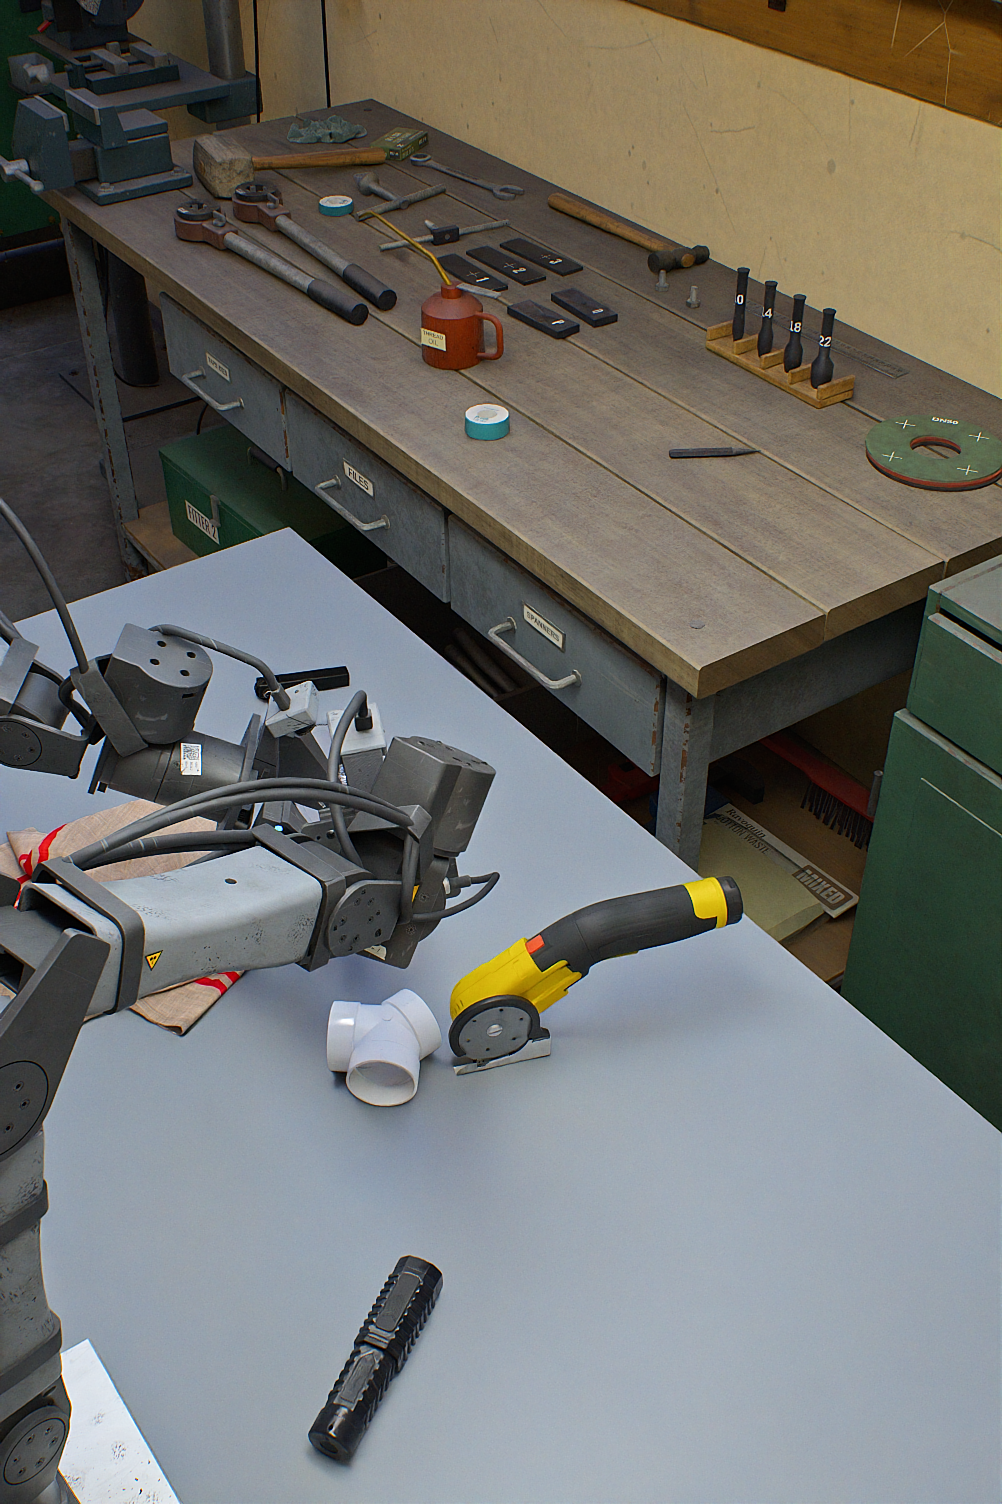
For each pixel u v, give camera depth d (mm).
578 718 2472
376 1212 1145
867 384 1995
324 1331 1070
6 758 1152
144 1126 1207
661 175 2374
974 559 1696
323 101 3163
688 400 1962
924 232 1985
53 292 4435
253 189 2458
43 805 1504
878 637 1803
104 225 2459
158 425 3820
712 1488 982
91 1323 1075
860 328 2143
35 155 2445
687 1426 1015
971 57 1803
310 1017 1293
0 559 3344
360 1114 1215
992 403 1952
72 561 3335
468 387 1995
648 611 1592
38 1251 809
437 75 2783
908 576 1642
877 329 2117
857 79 1983
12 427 3821
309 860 905
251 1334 1069
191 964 817
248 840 915
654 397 1970
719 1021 1286
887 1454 998
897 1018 1873
